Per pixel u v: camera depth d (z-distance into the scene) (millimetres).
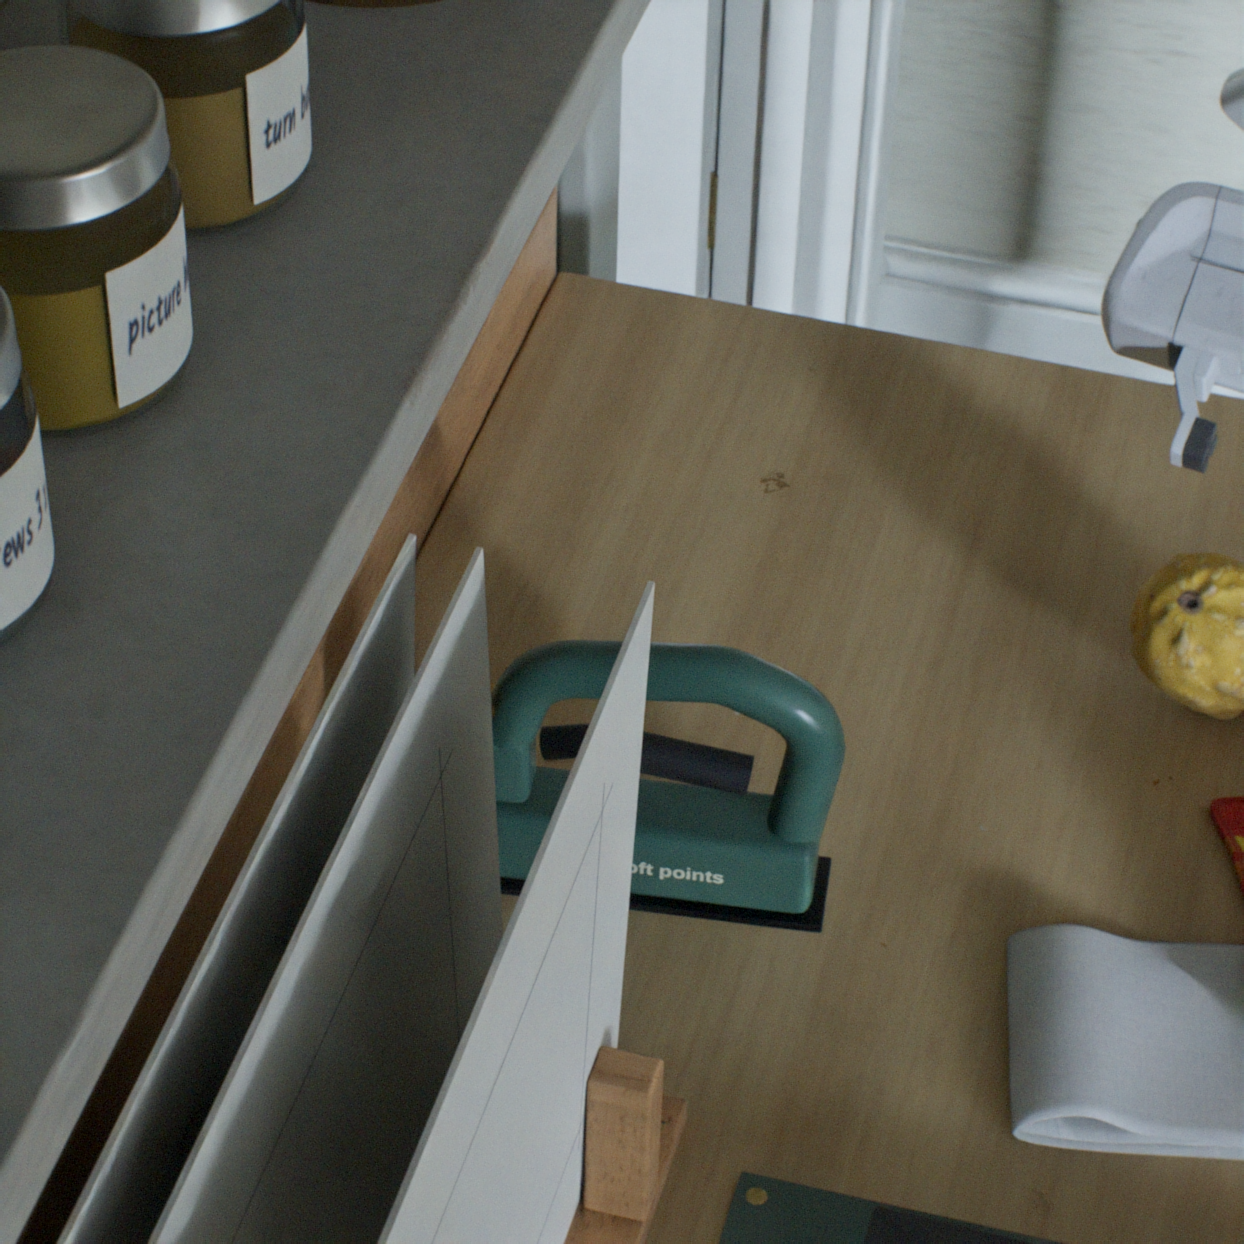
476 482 1409
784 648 1334
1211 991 1192
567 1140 1045
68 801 661
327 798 941
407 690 1013
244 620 703
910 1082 1163
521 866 1218
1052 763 1287
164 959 1137
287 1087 866
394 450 758
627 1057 1063
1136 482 1420
